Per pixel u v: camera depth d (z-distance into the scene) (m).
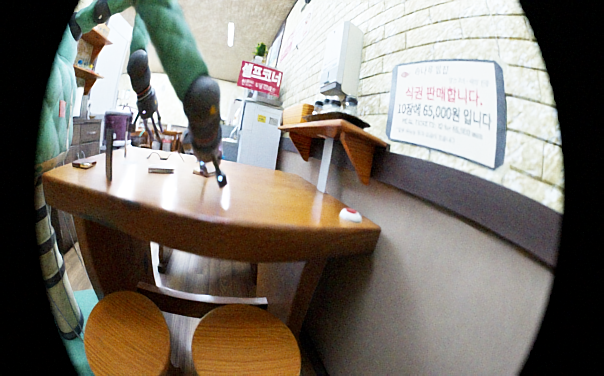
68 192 0.106
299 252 0.358
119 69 1.041
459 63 0.238
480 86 0.192
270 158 1.483
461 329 0.193
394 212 0.459
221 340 0.340
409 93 0.412
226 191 0.424
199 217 0.266
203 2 1.675
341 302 0.621
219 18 2.174
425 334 0.283
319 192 0.710
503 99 0.135
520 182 0.112
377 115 0.555
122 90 3.756
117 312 0.207
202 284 1.022
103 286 0.224
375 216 0.528
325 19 0.955
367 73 0.593
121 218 0.203
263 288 0.832
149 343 0.216
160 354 0.213
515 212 0.116
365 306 0.505
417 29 0.351
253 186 0.541
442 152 0.318
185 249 0.272
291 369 0.322
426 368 0.239
